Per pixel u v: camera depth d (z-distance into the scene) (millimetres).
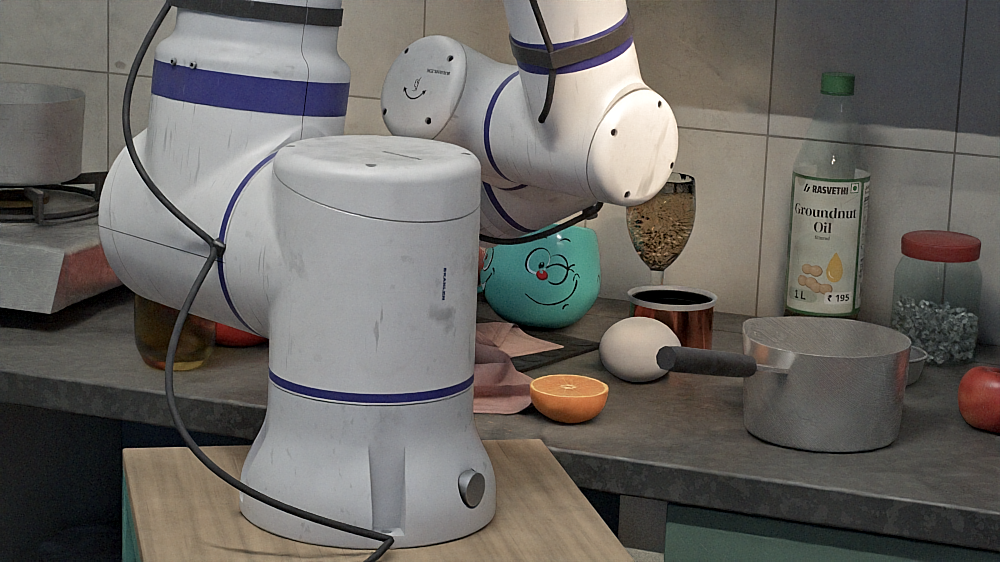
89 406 2262
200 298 1893
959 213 2518
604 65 1947
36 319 2469
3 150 2531
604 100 1956
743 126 2581
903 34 2502
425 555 1776
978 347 2523
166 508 1859
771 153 2576
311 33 1891
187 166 1880
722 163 2597
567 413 2158
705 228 2618
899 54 2507
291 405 1803
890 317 2565
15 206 2581
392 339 1769
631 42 1971
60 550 2654
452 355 1801
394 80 2086
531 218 2202
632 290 2424
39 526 2774
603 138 1953
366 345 1768
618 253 2659
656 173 1999
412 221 1754
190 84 1874
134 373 2289
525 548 1800
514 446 2059
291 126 1879
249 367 2327
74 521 2850
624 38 1953
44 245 2437
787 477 2044
